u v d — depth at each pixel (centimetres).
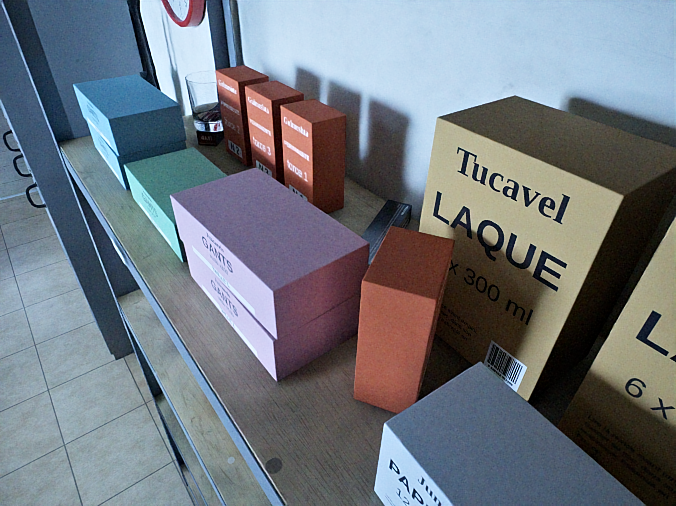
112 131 69.5
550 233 34.9
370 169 78.9
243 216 47.5
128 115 69.8
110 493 169.2
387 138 72.4
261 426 41.8
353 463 39.2
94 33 147.4
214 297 53.0
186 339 49.9
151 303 58.6
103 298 197.5
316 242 44.1
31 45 80.6
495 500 27.4
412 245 38.8
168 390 94.5
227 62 103.9
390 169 74.6
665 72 39.9
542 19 46.7
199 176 67.3
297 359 46.0
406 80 64.8
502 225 38.4
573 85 46.6
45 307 246.2
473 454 29.7
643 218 35.0
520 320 40.4
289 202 50.0
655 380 32.4
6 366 214.3
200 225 46.4
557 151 34.8
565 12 44.7
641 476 36.2
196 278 56.7
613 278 38.9
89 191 75.1
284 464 39.0
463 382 34.2
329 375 46.6
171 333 53.4
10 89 141.2
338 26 72.3
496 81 53.4
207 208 48.6
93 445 184.1
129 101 74.5
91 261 185.6
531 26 47.9
